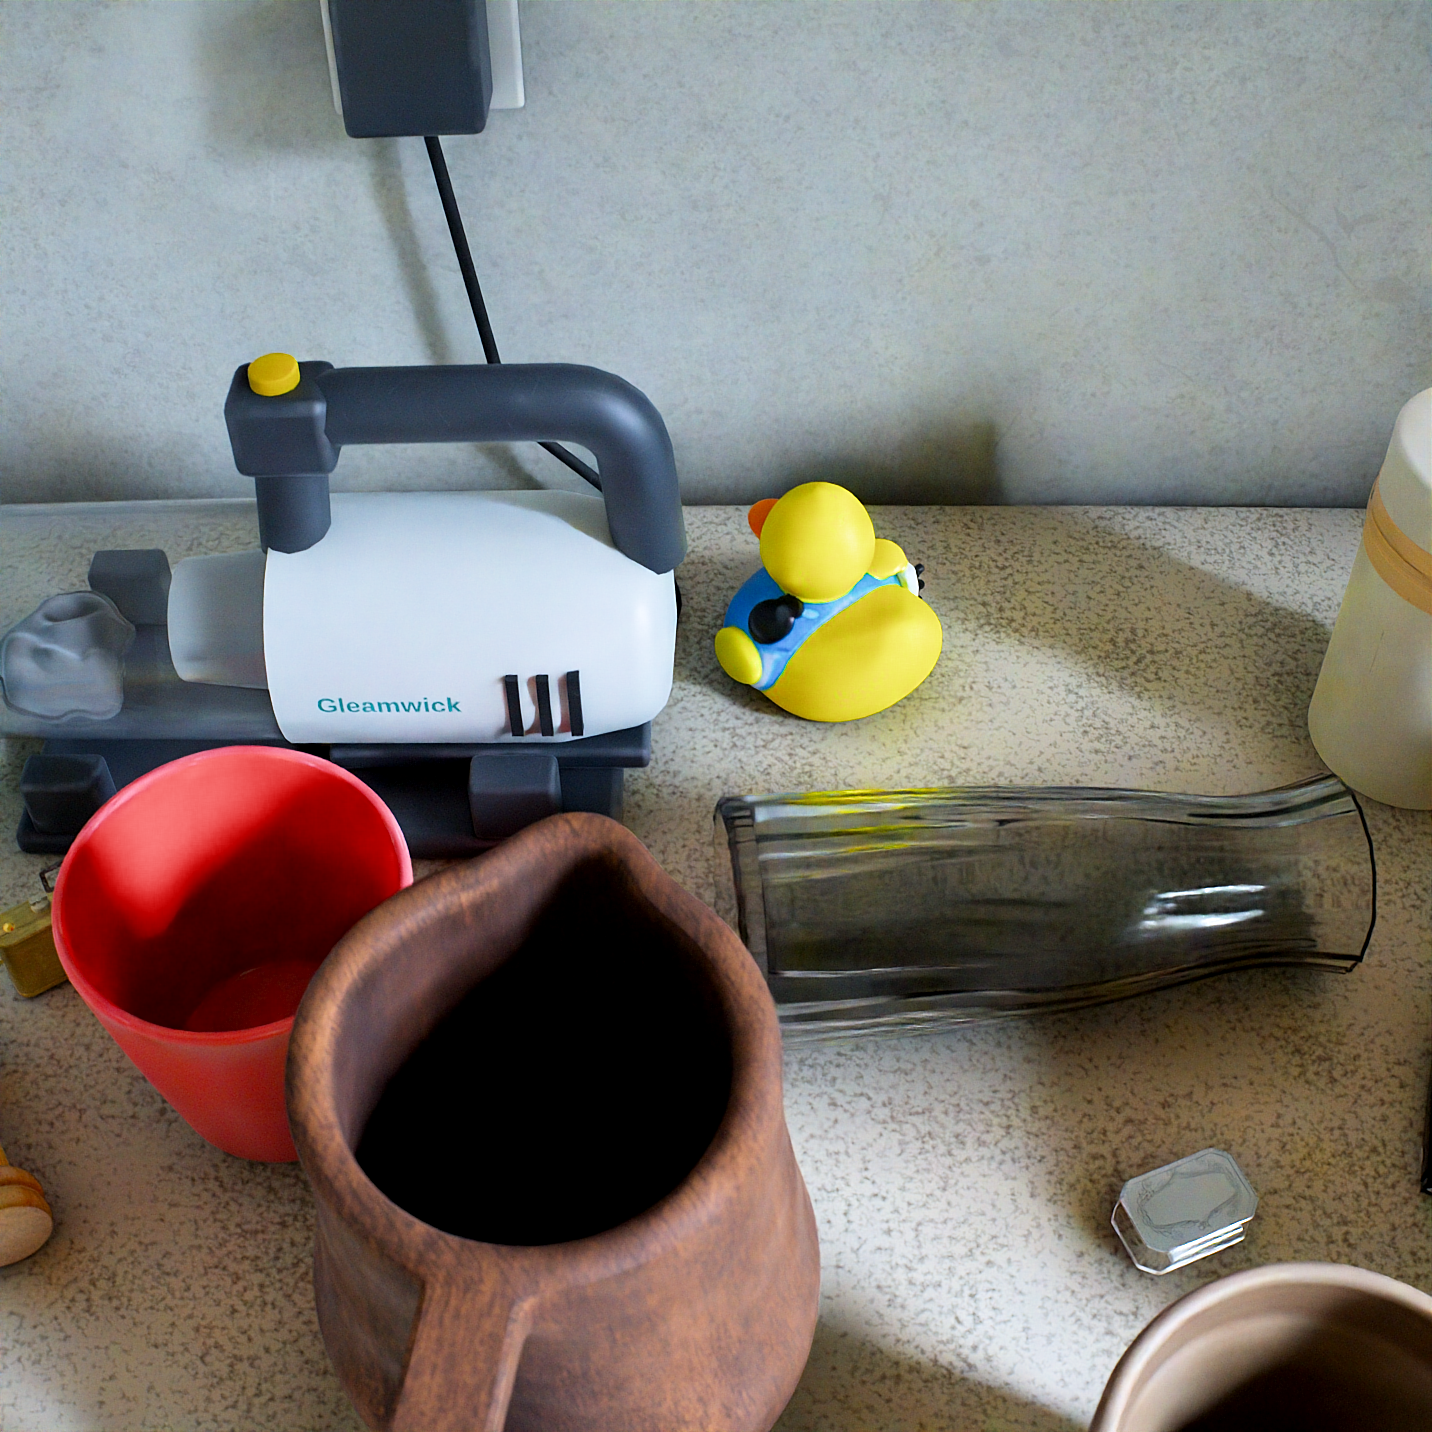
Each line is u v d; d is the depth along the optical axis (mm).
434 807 649
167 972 579
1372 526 607
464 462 780
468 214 691
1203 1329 434
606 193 685
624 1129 513
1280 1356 445
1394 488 590
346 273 710
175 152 667
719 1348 408
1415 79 642
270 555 608
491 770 624
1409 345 732
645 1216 366
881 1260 541
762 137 667
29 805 626
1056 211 690
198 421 762
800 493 665
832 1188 558
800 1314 441
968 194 685
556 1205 533
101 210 685
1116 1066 587
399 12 589
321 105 655
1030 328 730
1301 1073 583
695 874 643
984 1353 519
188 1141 568
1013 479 787
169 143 664
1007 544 760
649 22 633
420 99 613
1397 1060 585
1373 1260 535
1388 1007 600
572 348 737
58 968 602
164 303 718
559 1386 389
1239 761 677
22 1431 497
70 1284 531
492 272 710
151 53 636
